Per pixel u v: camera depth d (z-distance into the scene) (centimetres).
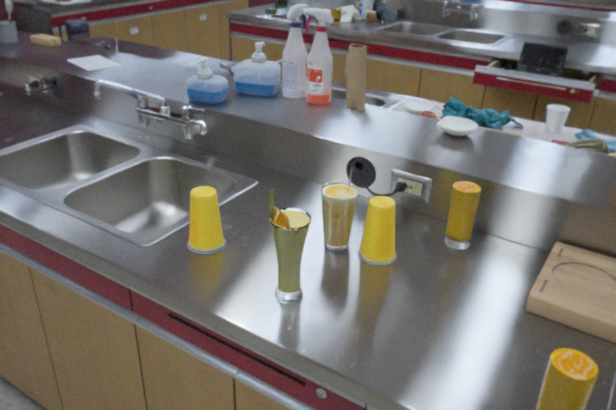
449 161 147.3
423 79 370.5
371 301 117.7
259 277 124.6
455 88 360.7
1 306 180.3
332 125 170.0
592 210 126.7
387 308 115.8
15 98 234.7
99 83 177.5
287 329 109.4
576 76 337.6
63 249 138.4
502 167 144.5
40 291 159.9
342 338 107.4
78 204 162.8
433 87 368.7
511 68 348.6
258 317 112.4
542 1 574.4
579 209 128.2
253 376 120.4
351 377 98.5
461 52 351.6
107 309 141.9
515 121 212.6
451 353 104.3
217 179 173.9
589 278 119.8
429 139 161.2
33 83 226.9
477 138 162.7
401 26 412.1
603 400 95.0
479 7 386.4
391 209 125.7
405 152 152.1
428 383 97.6
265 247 135.6
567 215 130.3
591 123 323.8
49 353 173.0
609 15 367.9
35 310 166.7
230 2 613.7
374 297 119.0
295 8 181.5
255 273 125.9
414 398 94.5
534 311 114.5
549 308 112.4
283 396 116.9
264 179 169.6
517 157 150.6
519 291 121.9
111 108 209.9
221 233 134.4
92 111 217.2
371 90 255.6
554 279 119.2
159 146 191.1
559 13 371.1
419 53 365.3
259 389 118.2
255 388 118.9
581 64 313.3
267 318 112.2
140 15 519.1
